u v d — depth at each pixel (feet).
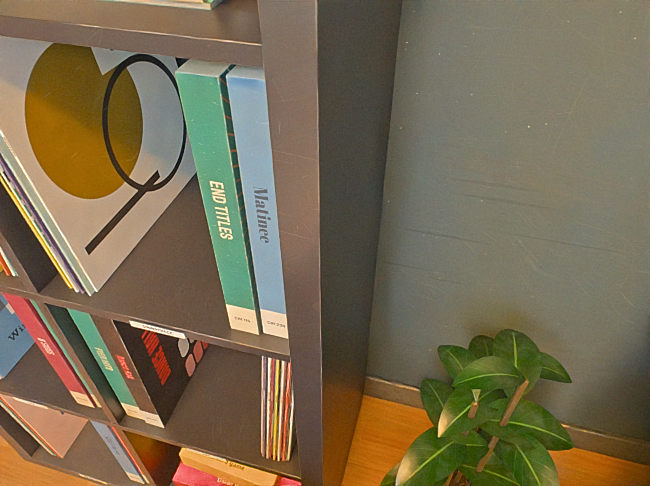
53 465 3.785
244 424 2.819
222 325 1.914
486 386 2.031
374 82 1.772
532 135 2.389
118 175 2.083
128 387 2.554
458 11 2.111
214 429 2.797
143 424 2.818
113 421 2.804
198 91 1.215
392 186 2.818
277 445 2.588
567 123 2.304
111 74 1.978
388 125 2.439
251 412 2.874
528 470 2.213
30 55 1.613
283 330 1.837
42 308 2.108
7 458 3.939
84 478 3.792
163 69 2.301
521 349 2.429
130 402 2.718
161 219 2.387
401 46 2.276
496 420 2.416
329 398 2.168
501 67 2.217
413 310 3.484
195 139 1.320
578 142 2.350
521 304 3.160
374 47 1.638
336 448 2.888
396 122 2.541
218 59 1.078
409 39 2.245
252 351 1.865
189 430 2.792
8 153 1.588
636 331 3.046
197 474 3.507
